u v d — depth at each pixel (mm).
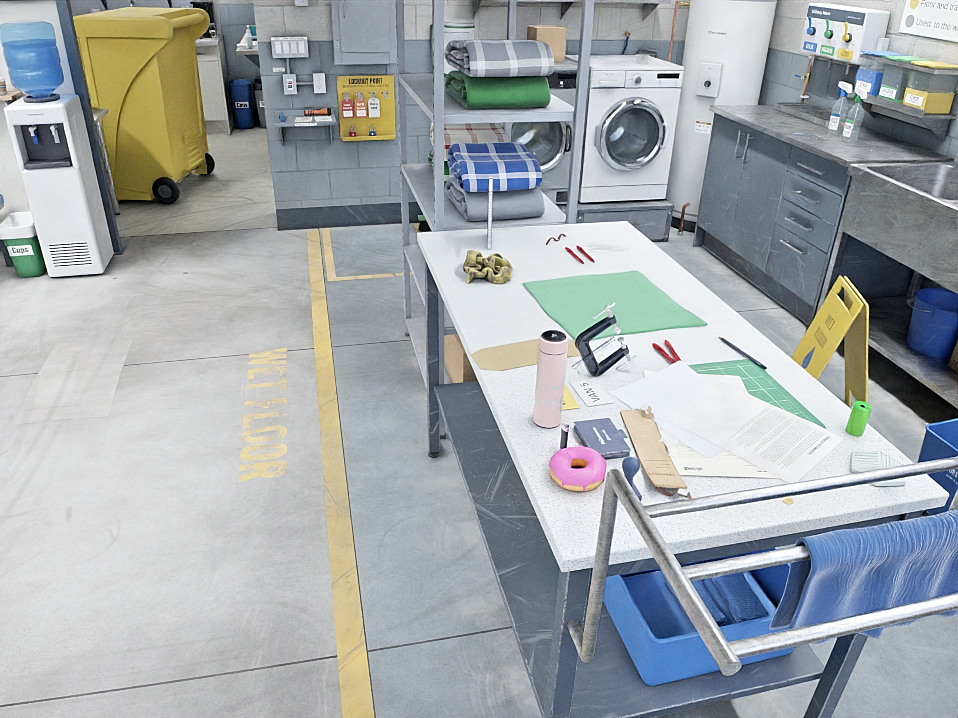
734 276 4407
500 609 2154
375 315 3835
